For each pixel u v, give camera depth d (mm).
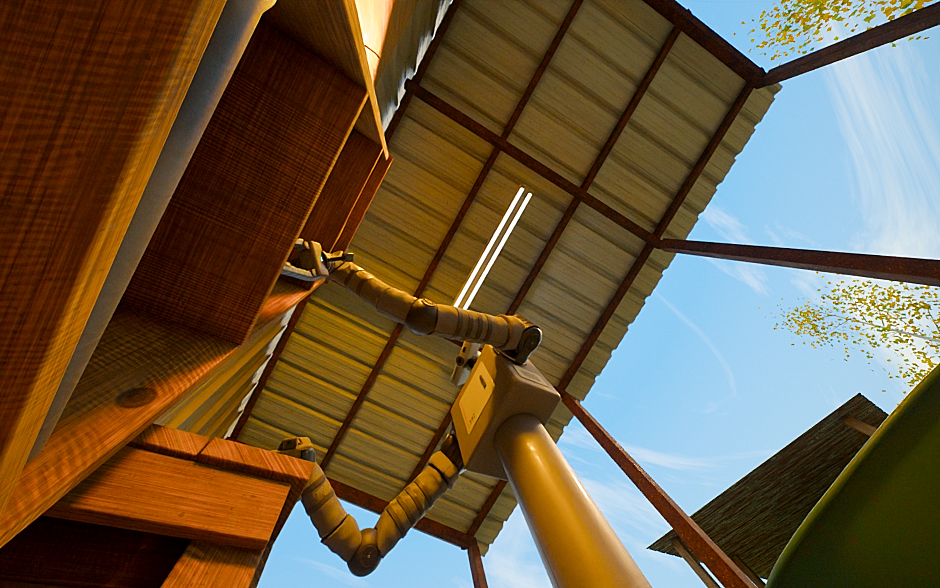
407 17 1399
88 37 156
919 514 620
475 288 2218
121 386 377
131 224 213
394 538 793
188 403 1378
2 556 336
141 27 160
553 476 614
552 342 2724
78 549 368
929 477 624
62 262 175
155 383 404
